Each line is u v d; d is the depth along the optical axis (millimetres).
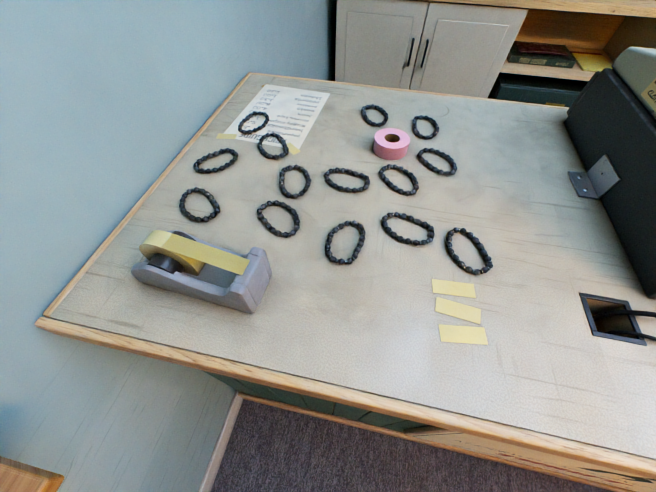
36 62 283
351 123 541
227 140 505
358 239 379
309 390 273
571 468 570
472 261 360
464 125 541
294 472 952
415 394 271
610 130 430
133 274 316
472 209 413
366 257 362
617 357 293
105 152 371
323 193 429
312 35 1147
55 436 374
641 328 311
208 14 518
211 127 528
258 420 1038
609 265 359
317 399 627
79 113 331
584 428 256
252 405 1066
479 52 1270
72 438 399
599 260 363
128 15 368
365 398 268
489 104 587
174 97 472
